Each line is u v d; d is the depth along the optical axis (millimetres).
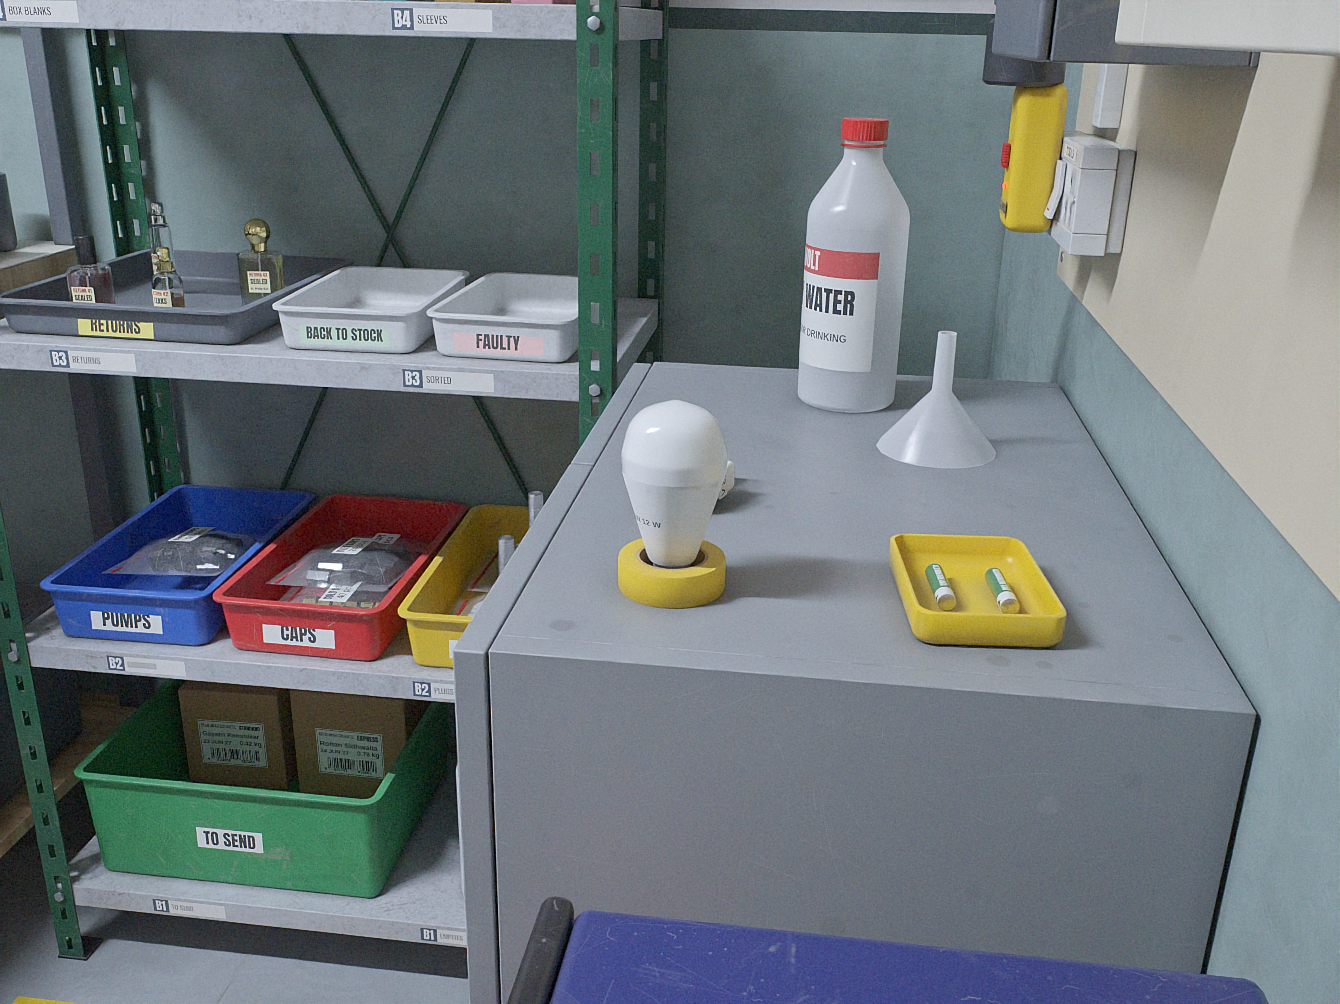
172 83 1671
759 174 1613
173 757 1845
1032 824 634
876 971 392
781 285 1660
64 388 1853
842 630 669
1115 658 645
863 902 664
